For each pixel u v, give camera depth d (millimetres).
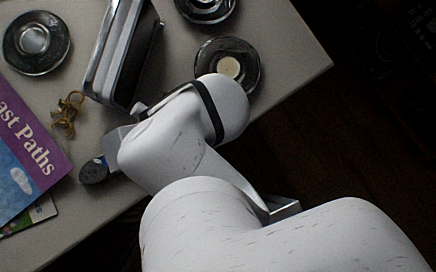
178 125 483
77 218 784
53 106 796
